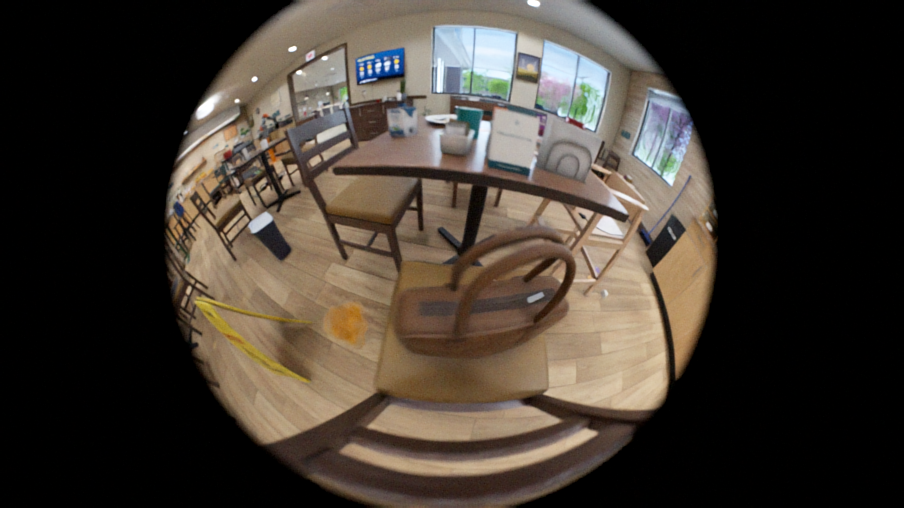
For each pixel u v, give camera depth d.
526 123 0.250
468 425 0.438
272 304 0.725
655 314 0.604
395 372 0.293
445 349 0.213
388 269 1.008
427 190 1.629
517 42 1.407
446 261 1.014
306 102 6.211
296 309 0.747
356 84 2.398
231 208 0.757
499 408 0.261
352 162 0.330
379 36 1.576
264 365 0.359
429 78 2.253
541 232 0.121
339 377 0.547
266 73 1.319
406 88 2.448
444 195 1.576
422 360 0.318
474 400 0.254
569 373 0.550
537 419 0.410
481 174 0.297
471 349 0.216
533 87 1.948
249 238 1.097
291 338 0.619
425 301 0.214
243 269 0.842
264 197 1.669
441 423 0.448
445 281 0.464
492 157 0.301
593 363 0.549
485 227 1.294
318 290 0.860
